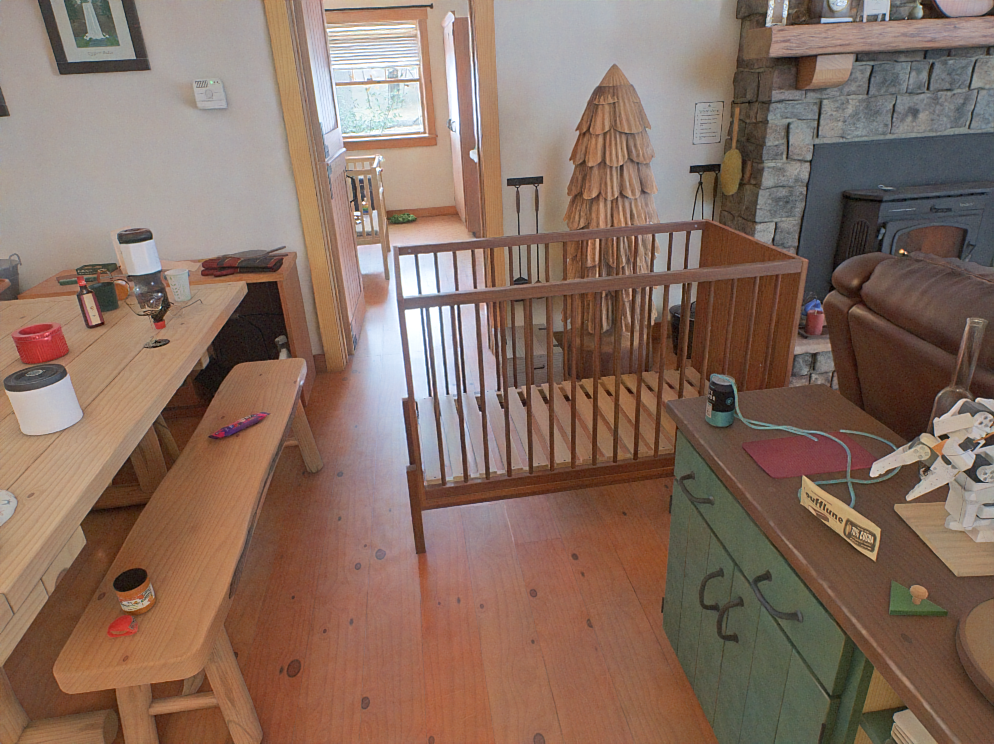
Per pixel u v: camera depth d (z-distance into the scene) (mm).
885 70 3015
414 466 2115
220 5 2884
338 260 3583
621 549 2168
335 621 1938
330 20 6744
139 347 2000
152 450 2435
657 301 3761
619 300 1910
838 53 2803
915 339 1442
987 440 1320
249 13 2912
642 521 2297
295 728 1620
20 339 1880
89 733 1553
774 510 1116
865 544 997
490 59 3104
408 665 1778
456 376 1925
